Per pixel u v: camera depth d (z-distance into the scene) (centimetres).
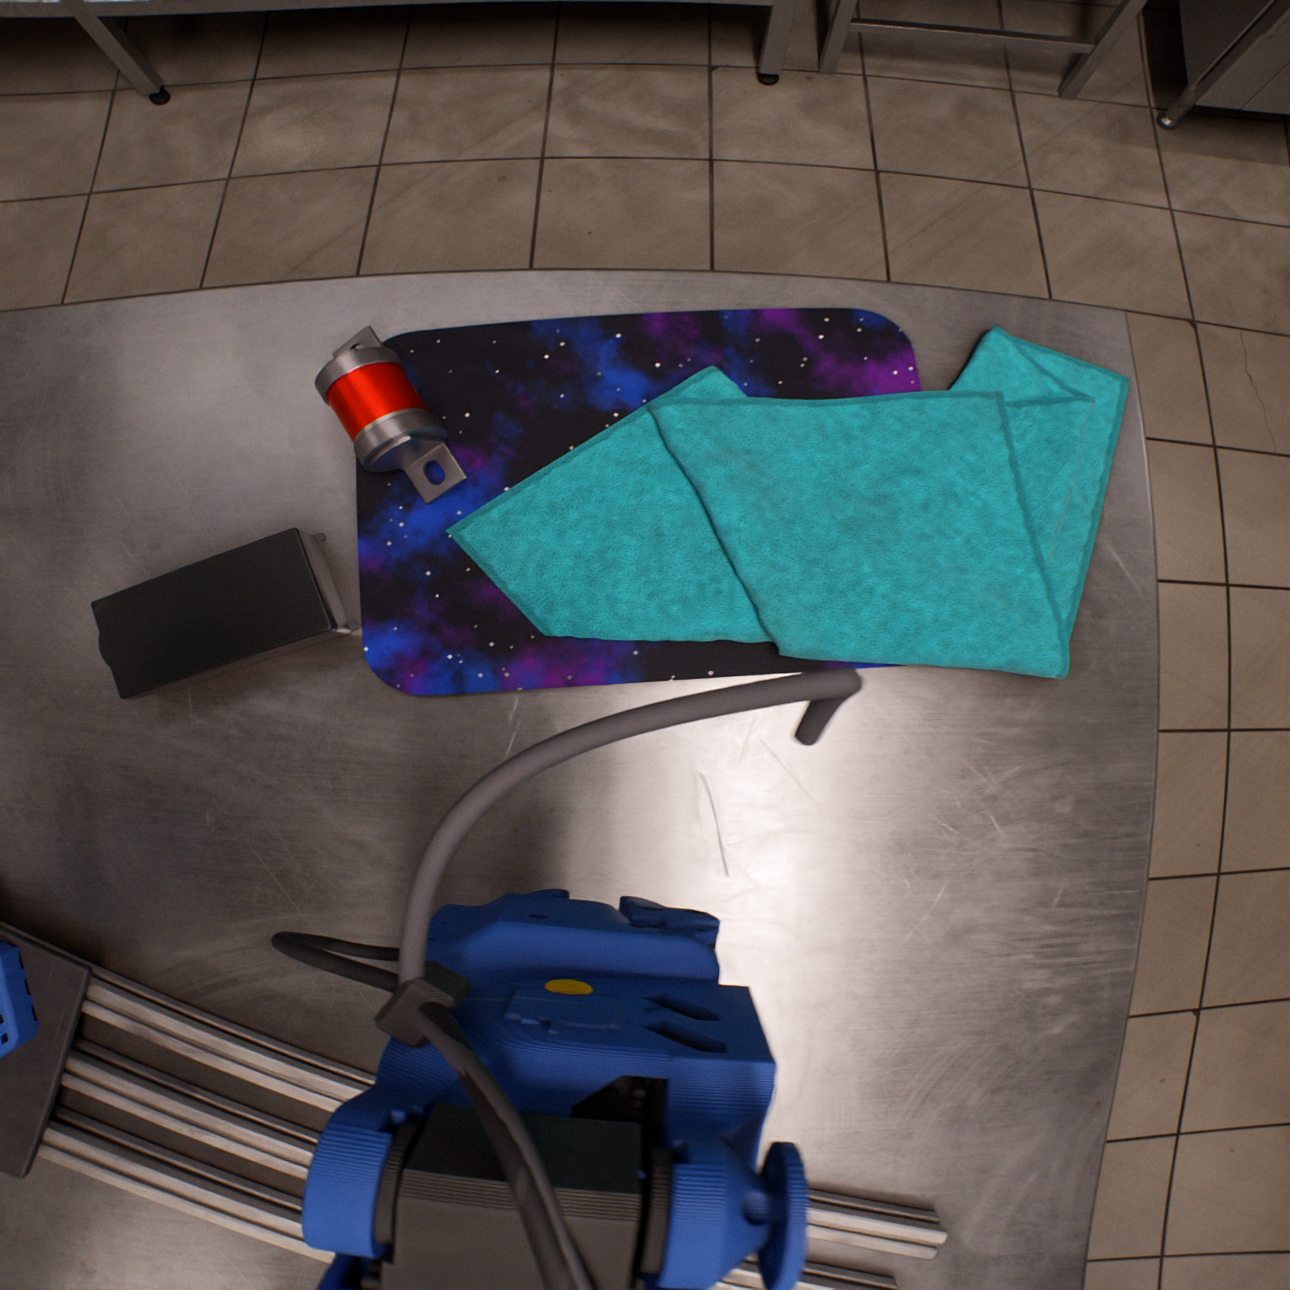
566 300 37.1
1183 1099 123.0
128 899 35.6
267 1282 34.6
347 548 36.5
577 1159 9.4
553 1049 12.2
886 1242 32.9
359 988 35.5
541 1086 11.9
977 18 133.3
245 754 36.0
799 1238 8.5
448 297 37.1
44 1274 34.5
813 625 33.8
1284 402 129.3
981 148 131.5
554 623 35.6
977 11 133.4
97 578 36.4
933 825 36.0
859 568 34.1
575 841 35.9
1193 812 125.5
